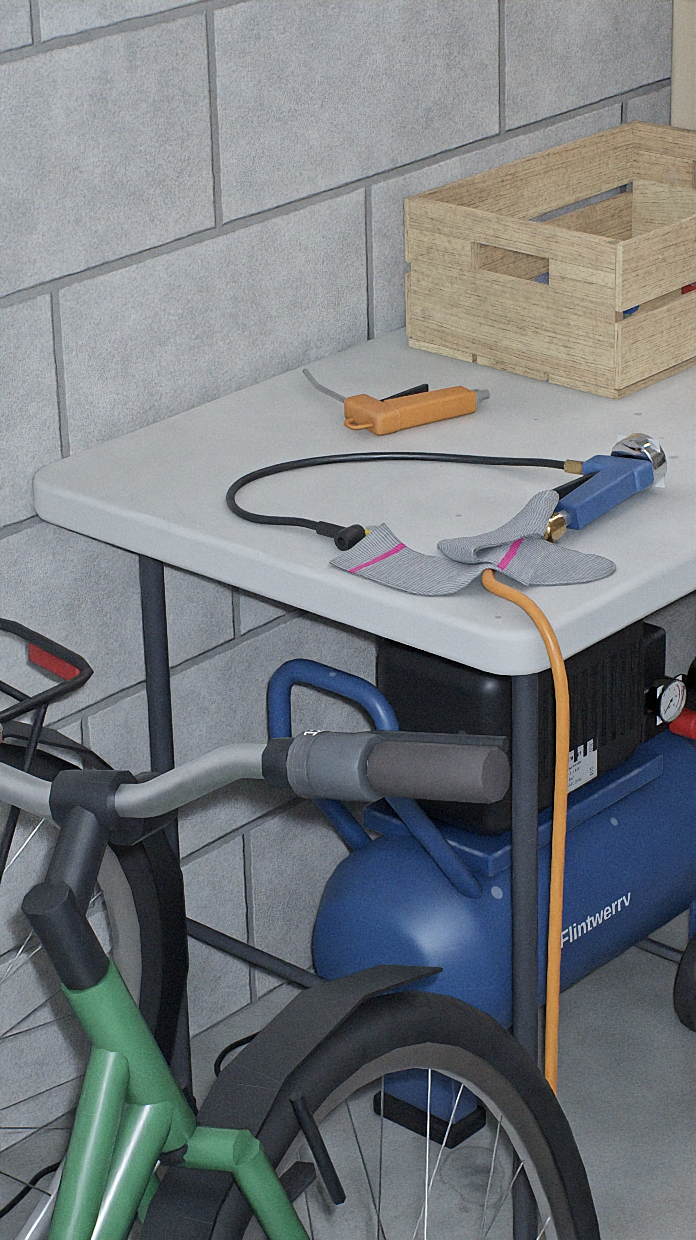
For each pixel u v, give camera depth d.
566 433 2.780
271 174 2.910
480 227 2.909
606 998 3.234
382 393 2.898
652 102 3.375
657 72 3.367
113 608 2.898
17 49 2.612
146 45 2.733
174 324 2.859
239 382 2.954
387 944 2.838
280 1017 1.987
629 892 2.984
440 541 2.515
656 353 2.887
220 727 3.071
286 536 2.559
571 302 2.861
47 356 2.738
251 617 3.064
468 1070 2.155
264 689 3.111
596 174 3.195
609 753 2.951
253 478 2.681
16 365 2.711
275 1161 1.902
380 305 3.093
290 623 3.116
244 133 2.865
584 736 2.906
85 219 2.730
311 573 2.488
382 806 2.935
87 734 2.916
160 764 2.858
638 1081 3.080
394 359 2.993
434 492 2.647
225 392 2.942
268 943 3.231
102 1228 1.777
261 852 3.179
